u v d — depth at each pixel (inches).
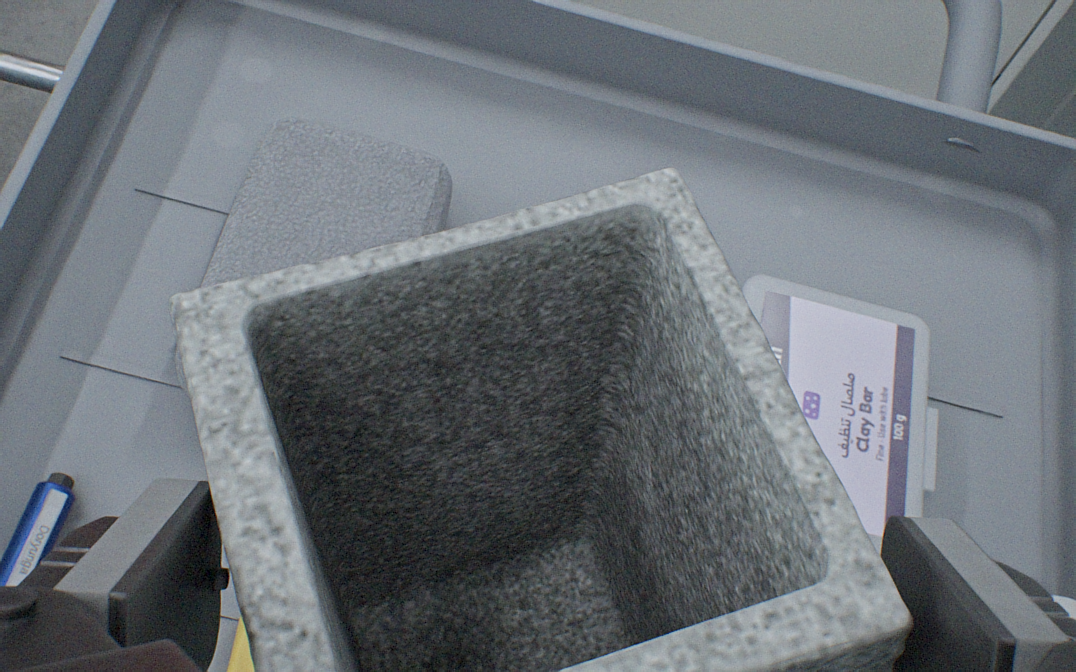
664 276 6.60
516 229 6.35
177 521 5.32
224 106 22.07
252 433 5.72
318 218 19.45
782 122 23.40
